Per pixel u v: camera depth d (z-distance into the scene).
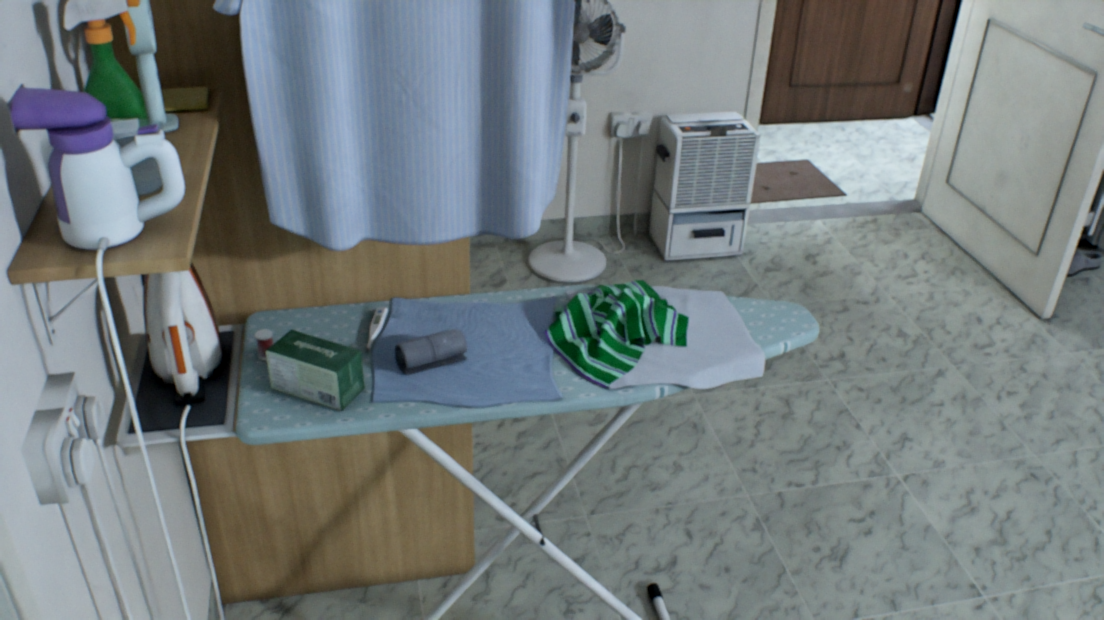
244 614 2.212
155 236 1.150
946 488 2.637
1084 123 3.076
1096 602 2.304
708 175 3.483
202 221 1.717
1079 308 3.451
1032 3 3.259
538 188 1.568
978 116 3.613
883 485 2.641
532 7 1.407
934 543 2.462
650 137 3.619
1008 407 2.949
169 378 1.500
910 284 3.556
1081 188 3.117
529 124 1.500
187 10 1.520
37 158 1.218
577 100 3.242
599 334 1.639
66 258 1.101
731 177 3.497
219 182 1.685
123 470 1.514
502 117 1.498
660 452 2.733
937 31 4.768
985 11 3.510
